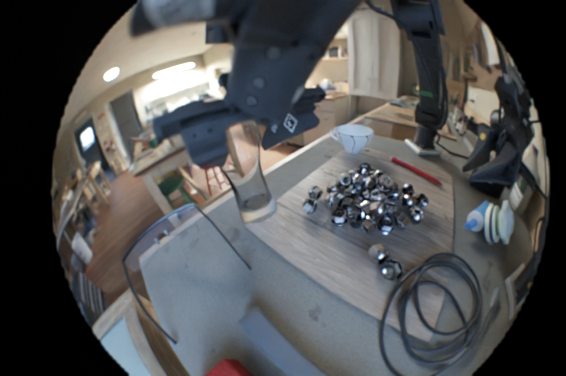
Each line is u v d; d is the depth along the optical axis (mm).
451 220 213
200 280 182
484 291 112
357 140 365
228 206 295
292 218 256
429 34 150
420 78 246
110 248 1192
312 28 58
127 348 89
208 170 2312
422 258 176
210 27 96
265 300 164
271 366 108
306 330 136
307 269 188
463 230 196
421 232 208
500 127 118
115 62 1105
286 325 142
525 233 129
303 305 158
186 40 2204
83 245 892
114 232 1405
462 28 624
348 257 195
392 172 333
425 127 368
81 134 2477
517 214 175
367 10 1099
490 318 76
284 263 200
